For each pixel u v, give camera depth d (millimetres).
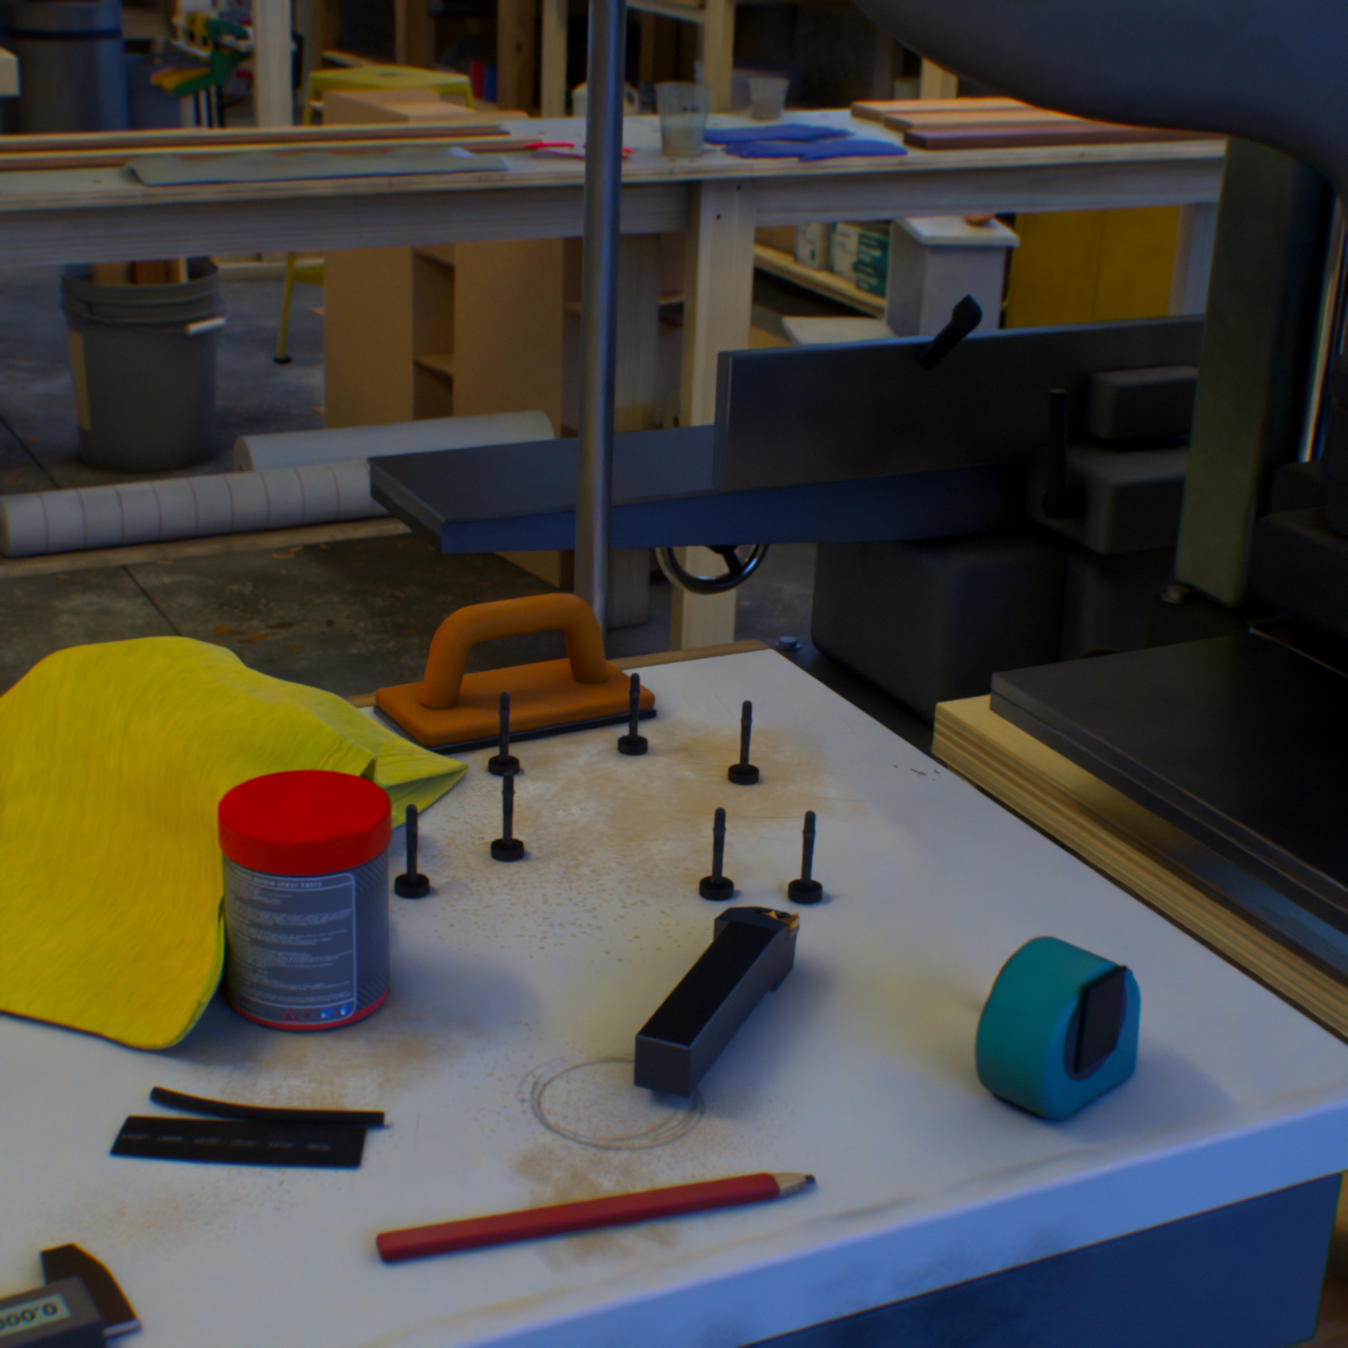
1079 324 1816
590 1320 847
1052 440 1747
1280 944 1313
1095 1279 966
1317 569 1309
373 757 1177
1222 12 1220
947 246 4400
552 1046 1019
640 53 7515
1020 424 1807
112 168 2938
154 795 1144
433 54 8205
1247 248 1505
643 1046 969
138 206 2915
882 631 1916
